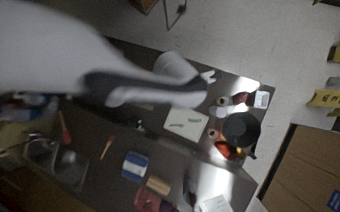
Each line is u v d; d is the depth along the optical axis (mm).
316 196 908
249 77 1465
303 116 1355
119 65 125
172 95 176
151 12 1686
